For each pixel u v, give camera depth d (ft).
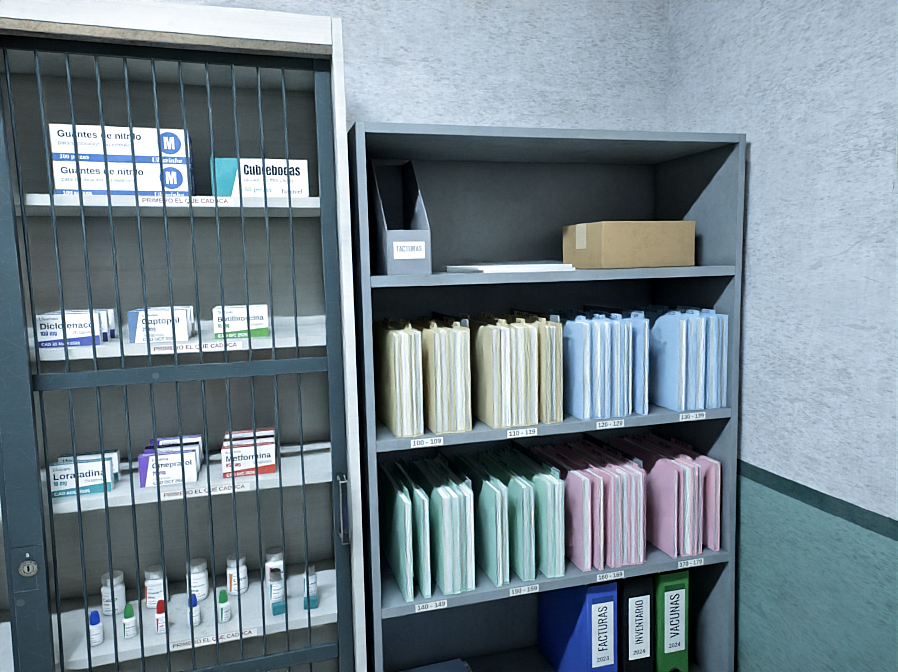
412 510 5.022
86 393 4.970
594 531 5.179
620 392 5.080
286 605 4.536
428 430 4.788
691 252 5.361
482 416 5.015
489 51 5.651
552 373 4.921
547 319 5.113
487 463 5.638
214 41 3.933
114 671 5.230
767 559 5.252
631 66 6.029
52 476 4.264
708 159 5.403
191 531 5.279
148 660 5.291
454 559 4.816
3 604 4.968
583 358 4.956
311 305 5.357
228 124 5.051
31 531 3.949
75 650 4.402
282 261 5.260
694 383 5.231
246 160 4.468
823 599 4.762
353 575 4.526
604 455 5.514
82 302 4.901
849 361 4.433
